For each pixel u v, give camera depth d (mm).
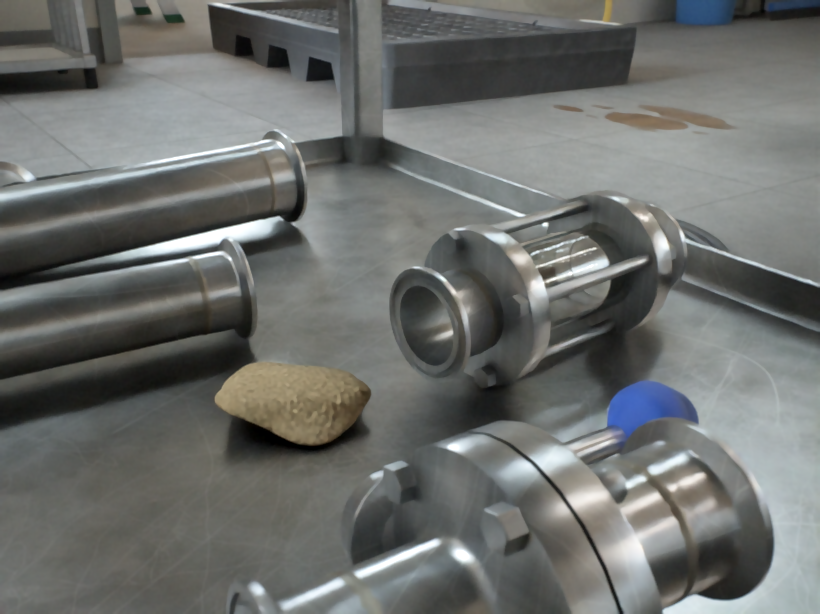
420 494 203
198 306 380
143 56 2596
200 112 1776
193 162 517
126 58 2551
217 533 276
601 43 2009
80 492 297
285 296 459
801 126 1629
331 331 418
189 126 1644
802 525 281
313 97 1946
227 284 385
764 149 1457
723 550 207
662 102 1875
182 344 404
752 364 385
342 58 704
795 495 296
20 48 2192
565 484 176
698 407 350
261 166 534
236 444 324
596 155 1424
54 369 381
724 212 1127
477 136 1564
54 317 351
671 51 2698
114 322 363
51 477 305
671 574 199
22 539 274
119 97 1935
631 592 167
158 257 515
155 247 531
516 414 345
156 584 255
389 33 2139
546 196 566
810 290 420
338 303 450
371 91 708
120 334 366
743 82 2120
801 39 2963
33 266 470
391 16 2595
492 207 611
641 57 2572
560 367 382
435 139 1541
